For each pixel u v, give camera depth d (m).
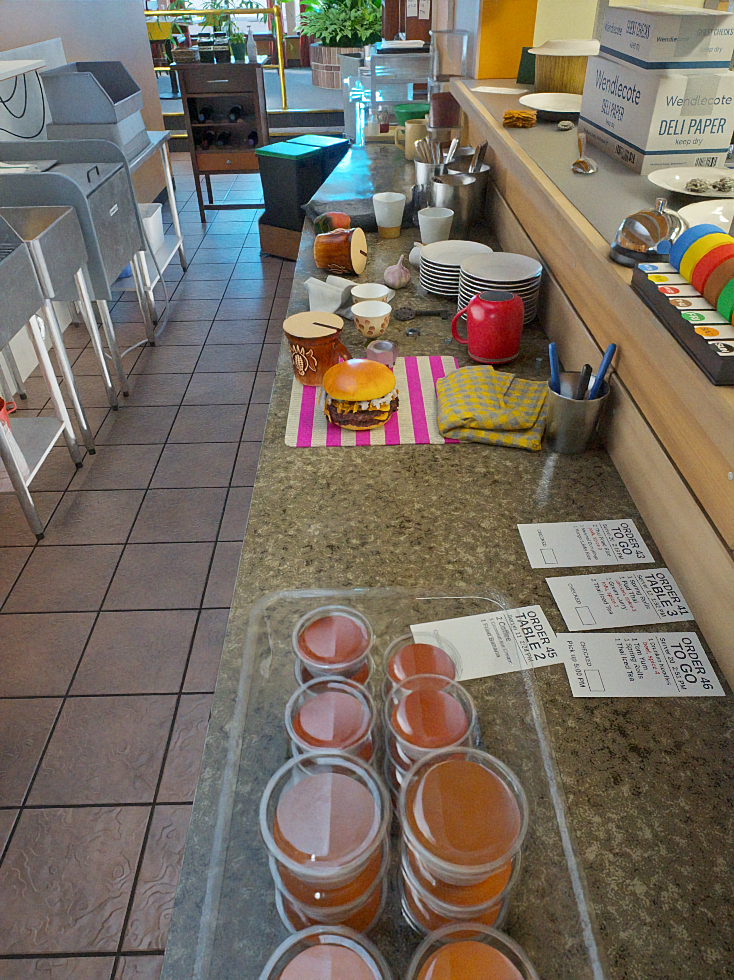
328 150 4.264
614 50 1.151
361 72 3.747
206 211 5.471
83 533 2.375
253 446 2.786
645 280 0.675
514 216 1.499
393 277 1.419
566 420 0.914
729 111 1.021
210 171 5.011
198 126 5.123
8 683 1.881
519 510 0.856
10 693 1.854
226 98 5.080
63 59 3.788
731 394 0.532
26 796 1.624
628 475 0.876
